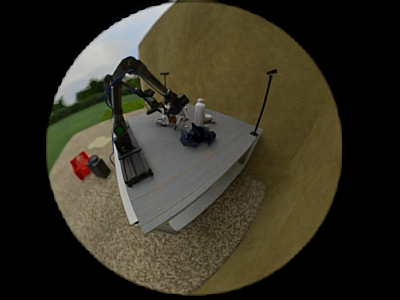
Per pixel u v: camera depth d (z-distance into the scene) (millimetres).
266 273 127
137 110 4153
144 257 437
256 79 689
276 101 650
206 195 787
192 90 1384
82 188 809
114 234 528
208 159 450
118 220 657
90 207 654
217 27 576
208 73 1038
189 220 607
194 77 1227
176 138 595
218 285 216
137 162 364
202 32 718
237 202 915
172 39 1064
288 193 470
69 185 754
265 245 295
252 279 141
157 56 1577
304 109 472
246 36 483
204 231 686
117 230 571
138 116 995
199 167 408
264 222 516
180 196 299
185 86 1449
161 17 843
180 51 1121
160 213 245
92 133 2266
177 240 610
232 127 764
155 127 728
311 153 388
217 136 628
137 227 652
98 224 544
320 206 147
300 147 608
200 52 928
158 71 1816
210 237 638
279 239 244
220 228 703
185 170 393
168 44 1186
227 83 938
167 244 571
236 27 469
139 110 4113
